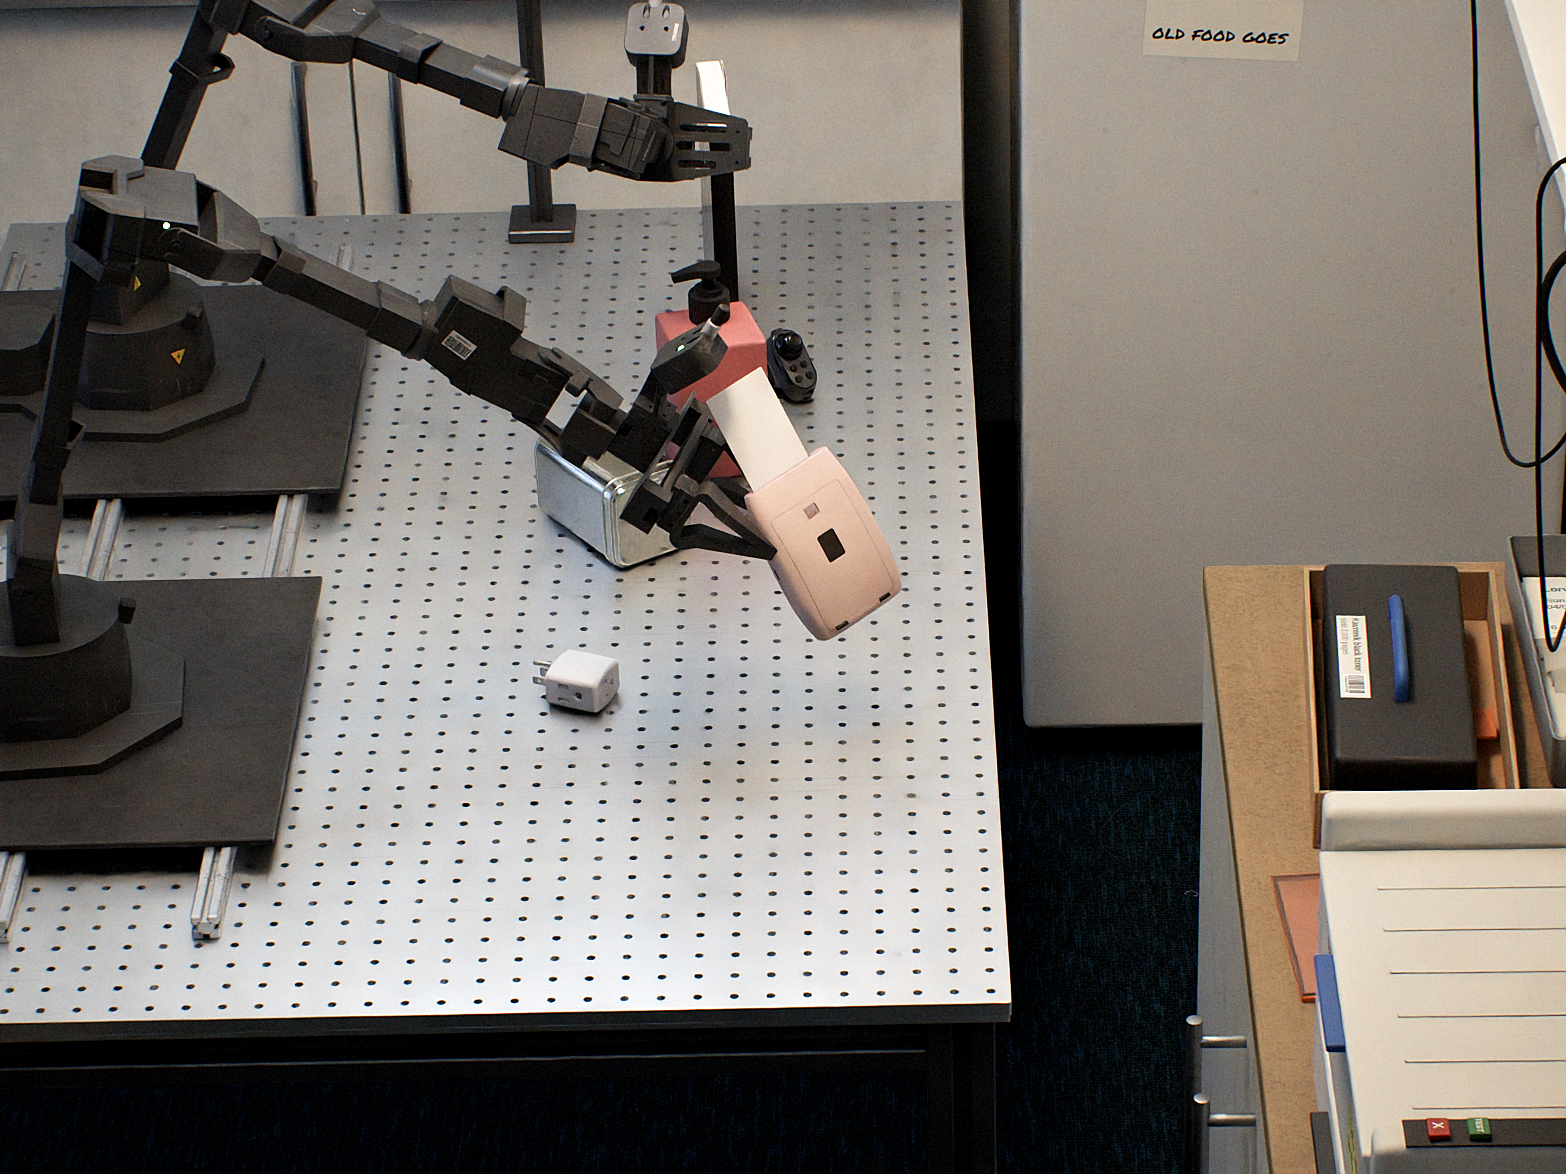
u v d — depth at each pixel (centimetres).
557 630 358.1
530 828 333.7
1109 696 474.8
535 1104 430.5
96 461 379.0
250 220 329.2
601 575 365.4
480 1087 433.1
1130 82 438.9
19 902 326.6
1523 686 354.0
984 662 352.0
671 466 339.5
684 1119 427.7
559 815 335.1
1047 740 483.3
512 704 348.7
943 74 444.4
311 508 376.4
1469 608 361.4
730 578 364.3
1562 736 346.1
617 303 407.2
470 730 345.7
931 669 351.3
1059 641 471.5
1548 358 353.3
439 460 382.9
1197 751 480.5
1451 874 295.8
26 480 336.9
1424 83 438.3
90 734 340.2
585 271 413.0
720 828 332.9
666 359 331.5
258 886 328.2
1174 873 460.8
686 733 344.4
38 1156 425.8
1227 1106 353.1
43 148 450.6
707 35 442.8
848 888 325.7
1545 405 456.0
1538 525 317.7
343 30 362.0
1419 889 294.4
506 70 363.0
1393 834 298.3
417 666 354.5
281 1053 318.5
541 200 418.7
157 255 322.9
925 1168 420.1
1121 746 481.8
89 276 325.7
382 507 376.1
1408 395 455.8
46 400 330.2
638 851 330.6
